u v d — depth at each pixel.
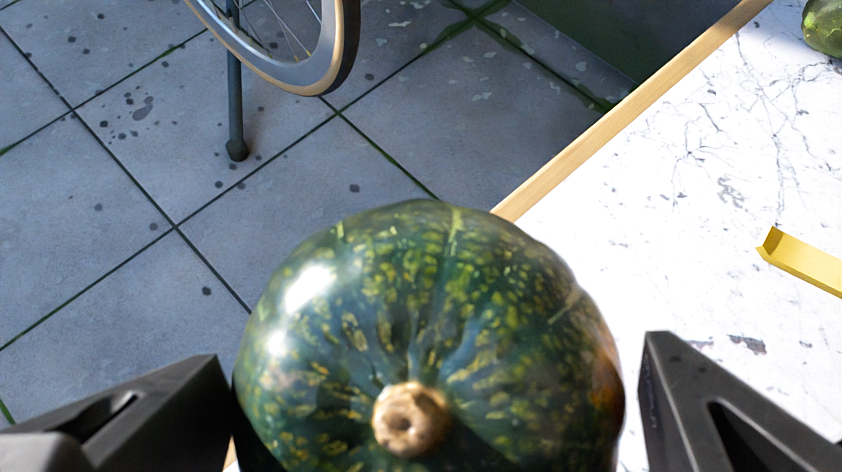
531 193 0.384
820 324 0.336
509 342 0.107
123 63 1.525
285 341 0.112
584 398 0.109
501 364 0.107
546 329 0.109
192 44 1.547
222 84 1.484
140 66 1.519
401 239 0.115
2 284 1.257
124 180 1.365
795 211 0.368
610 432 0.113
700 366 0.111
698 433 0.100
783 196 0.373
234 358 1.170
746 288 0.347
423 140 1.389
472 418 0.106
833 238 0.359
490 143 1.380
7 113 1.463
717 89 0.412
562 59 1.487
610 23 1.395
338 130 1.410
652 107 0.407
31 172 1.382
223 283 1.242
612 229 0.367
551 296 0.113
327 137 1.402
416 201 0.128
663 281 0.350
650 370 0.117
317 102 1.449
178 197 1.340
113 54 1.540
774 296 0.344
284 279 0.119
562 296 0.115
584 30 1.464
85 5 1.624
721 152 0.389
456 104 1.434
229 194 1.339
